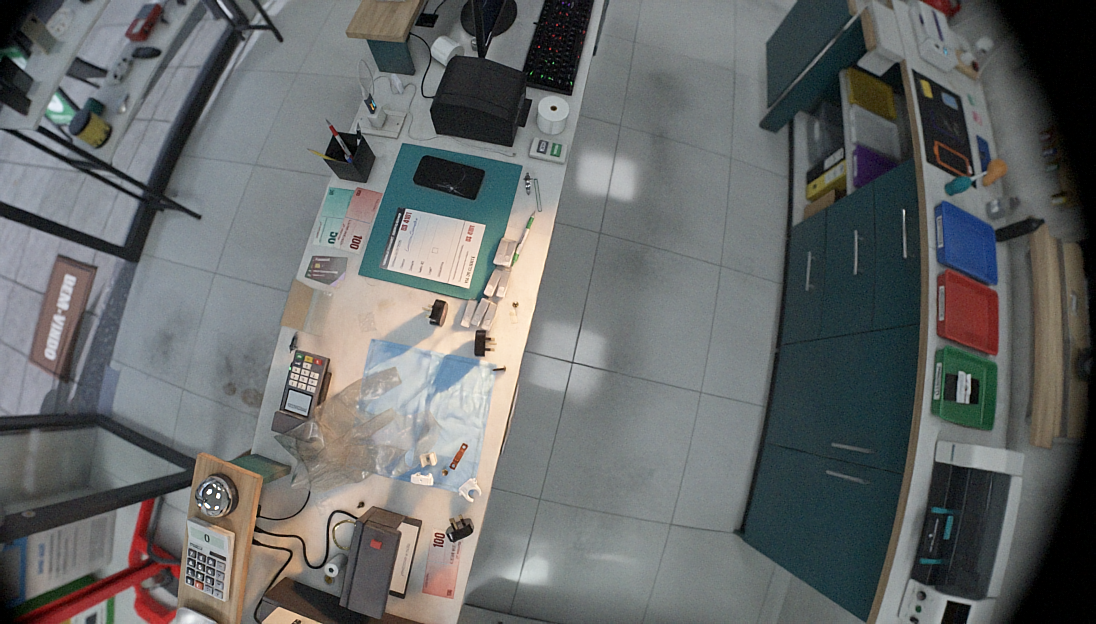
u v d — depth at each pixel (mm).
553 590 1589
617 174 1848
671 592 1583
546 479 1657
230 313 1751
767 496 1442
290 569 782
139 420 1673
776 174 1860
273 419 773
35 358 1702
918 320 926
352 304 865
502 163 908
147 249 1798
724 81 1938
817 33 1354
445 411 833
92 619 1364
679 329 1747
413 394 838
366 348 852
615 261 1788
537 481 1657
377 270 872
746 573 1591
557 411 1697
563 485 1654
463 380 842
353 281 872
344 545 792
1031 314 806
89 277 1770
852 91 1379
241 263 1786
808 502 1205
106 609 1460
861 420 1072
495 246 880
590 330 1745
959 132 941
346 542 793
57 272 1775
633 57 1950
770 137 1891
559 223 1813
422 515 804
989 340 843
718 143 1880
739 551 1607
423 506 806
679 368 1723
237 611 630
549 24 950
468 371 845
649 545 1616
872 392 1054
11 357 1709
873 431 1011
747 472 1658
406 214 889
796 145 1770
